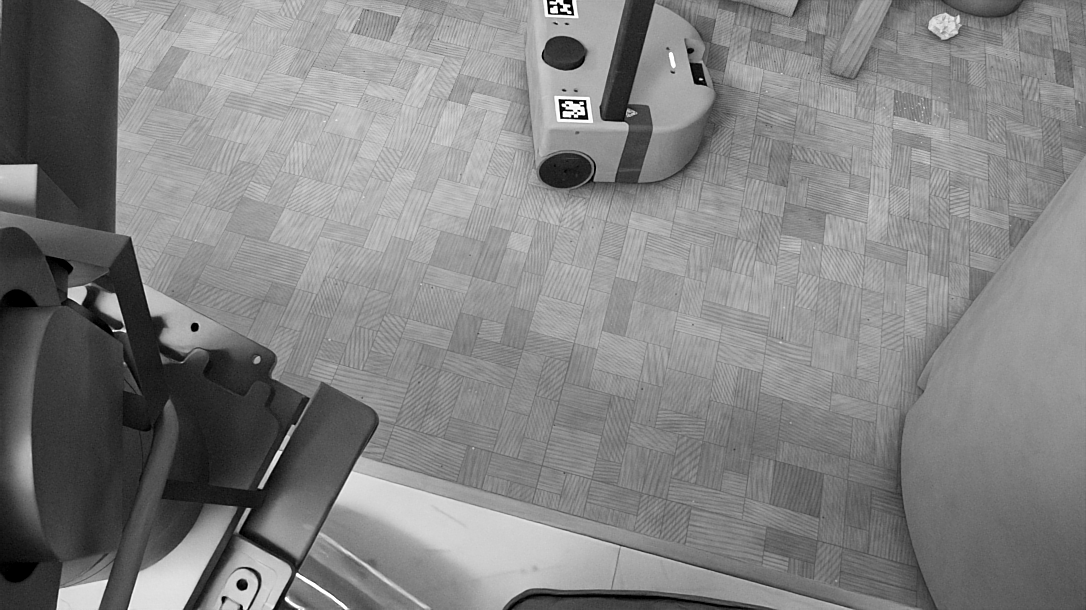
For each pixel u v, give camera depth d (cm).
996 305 146.7
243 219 182.4
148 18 207.9
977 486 142.3
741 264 187.5
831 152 205.3
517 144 198.4
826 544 158.9
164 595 29.0
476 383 168.7
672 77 189.1
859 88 216.5
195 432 29.0
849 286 187.1
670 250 187.7
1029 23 234.6
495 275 180.9
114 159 23.1
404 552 59.4
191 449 28.1
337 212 185.2
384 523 60.3
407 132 197.4
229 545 30.9
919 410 165.8
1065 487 124.9
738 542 157.7
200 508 29.3
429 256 181.8
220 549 29.8
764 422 169.8
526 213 189.2
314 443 32.0
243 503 28.9
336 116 197.9
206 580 30.0
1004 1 229.8
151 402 18.7
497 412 166.1
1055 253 131.0
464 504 61.4
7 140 19.3
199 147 190.5
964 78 221.7
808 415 171.3
